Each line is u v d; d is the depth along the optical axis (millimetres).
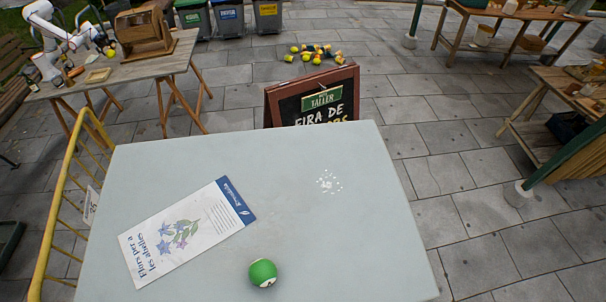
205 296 333
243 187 445
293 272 355
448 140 2331
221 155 488
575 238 1636
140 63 1895
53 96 1728
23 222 1824
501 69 3178
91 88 1751
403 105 2639
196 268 358
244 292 337
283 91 1361
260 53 3298
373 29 3741
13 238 1670
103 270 347
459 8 2620
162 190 442
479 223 1787
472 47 2962
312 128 526
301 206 421
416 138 2352
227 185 446
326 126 529
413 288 330
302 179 453
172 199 431
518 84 2959
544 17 2593
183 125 2515
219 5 3114
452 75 3015
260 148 497
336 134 515
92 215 1078
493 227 1754
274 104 1378
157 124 2534
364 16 4051
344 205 420
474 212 1850
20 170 2192
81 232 1792
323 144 500
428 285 331
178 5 3040
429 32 3771
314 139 508
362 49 3343
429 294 322
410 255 362
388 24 3880
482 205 1883
